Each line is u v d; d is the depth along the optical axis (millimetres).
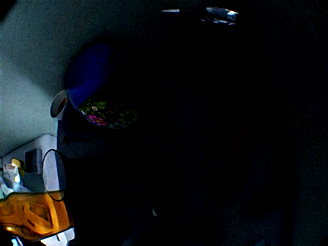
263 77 168
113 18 131
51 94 216
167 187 162
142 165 175
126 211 152
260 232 114
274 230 107
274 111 164
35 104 210
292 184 122
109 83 92
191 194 156
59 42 120
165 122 193
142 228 141
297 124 115
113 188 71
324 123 63
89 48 96
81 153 187
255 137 173
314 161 80
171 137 185
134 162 177
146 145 184
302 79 88
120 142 189
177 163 172
